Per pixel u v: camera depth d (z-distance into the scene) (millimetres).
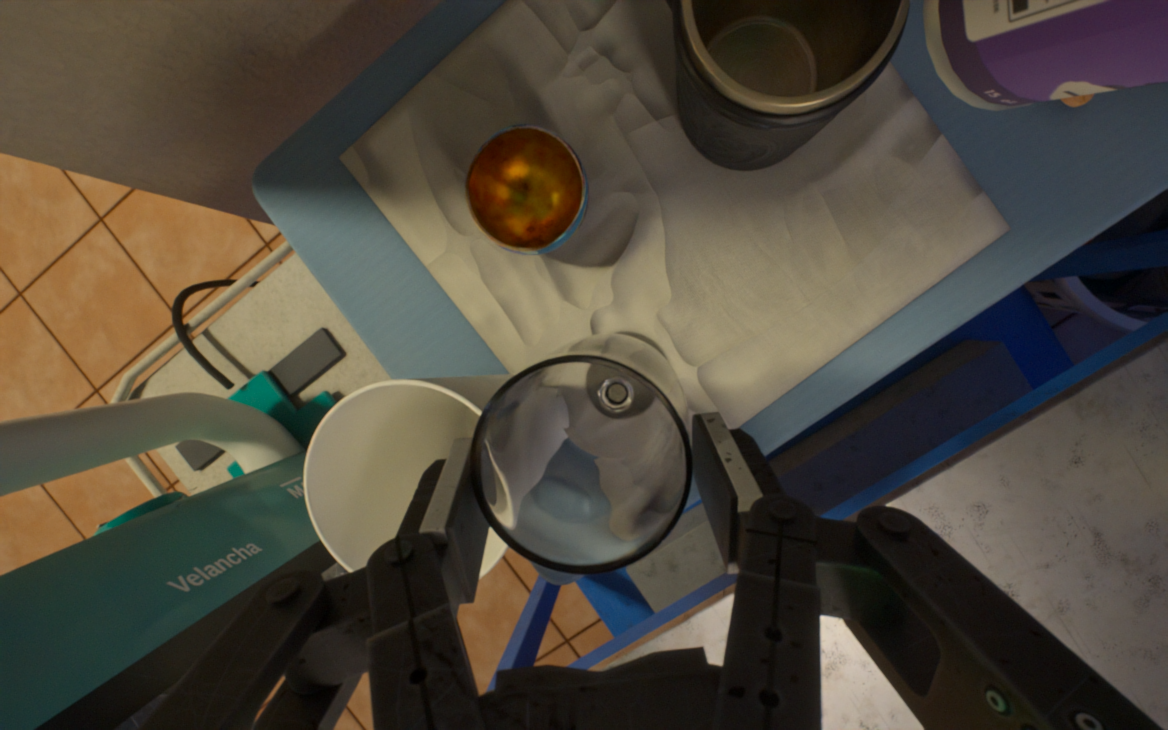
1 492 209
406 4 376
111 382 1341
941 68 168
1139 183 294
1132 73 130
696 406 327
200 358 347
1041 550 487
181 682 74
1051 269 821
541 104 313
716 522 118
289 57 353
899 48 295
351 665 91
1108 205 296
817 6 255
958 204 301
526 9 307
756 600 73
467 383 220
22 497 1402
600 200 317
